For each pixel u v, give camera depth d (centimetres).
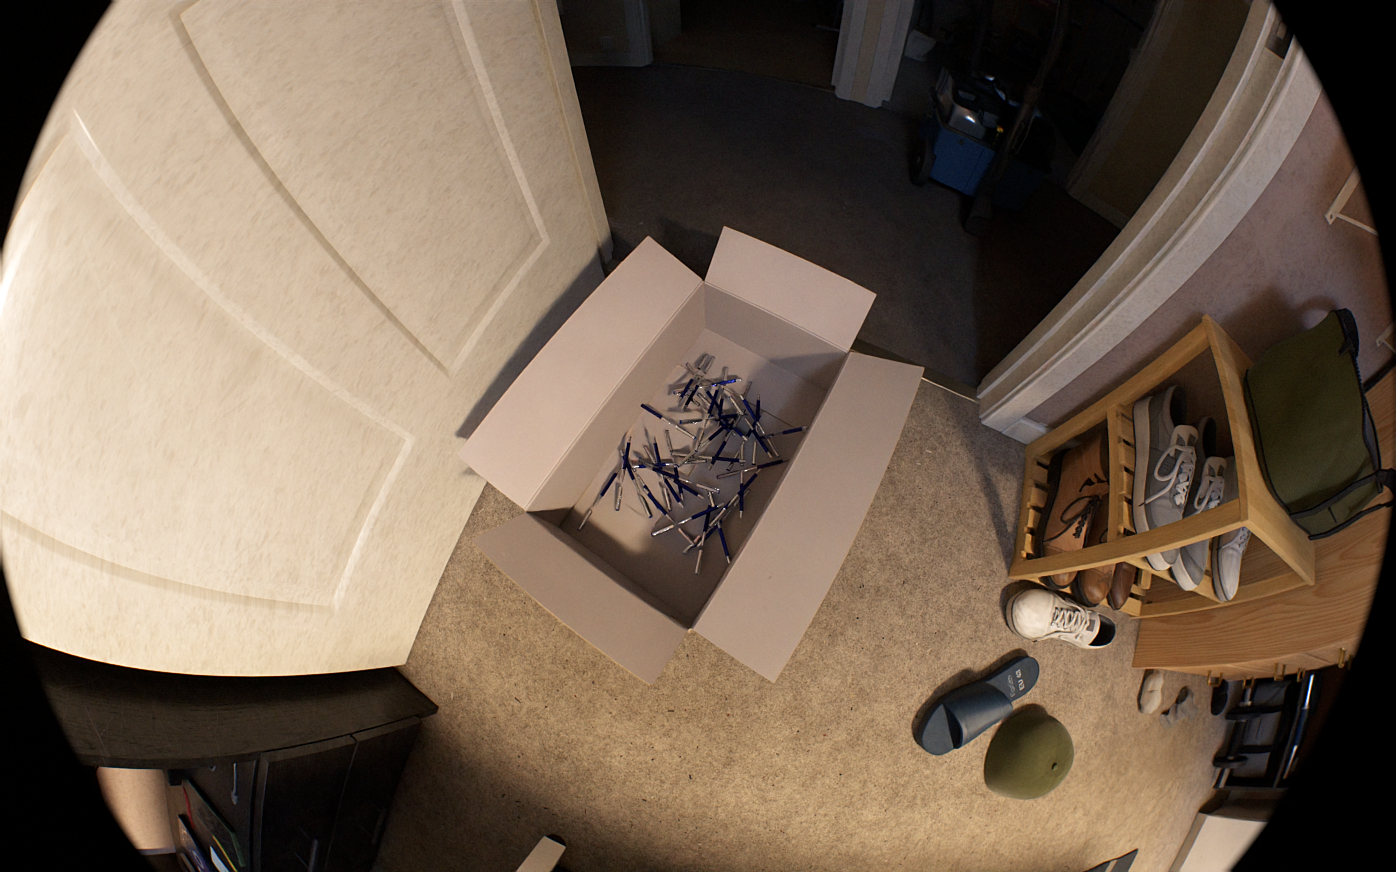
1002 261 96.3
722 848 44.6
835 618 62.2
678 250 98.3
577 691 58.3
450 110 36.9
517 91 44.8
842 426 57.8
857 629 61.0
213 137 12.9
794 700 56.6
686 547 67.6
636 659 41.9
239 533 25.9
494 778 50.1
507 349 68.0
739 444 76.0
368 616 48.0
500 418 57.3
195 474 20.1
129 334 11.1
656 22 162.1
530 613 64.2
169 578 16.1
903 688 55.6
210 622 20.5
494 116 44.2
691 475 73.9
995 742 47.1
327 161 25.8
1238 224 15.3
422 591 61.0
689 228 101.8
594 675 59.6
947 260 95.8
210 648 19.7
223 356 21.9
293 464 32.9
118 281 8.7
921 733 49.5
